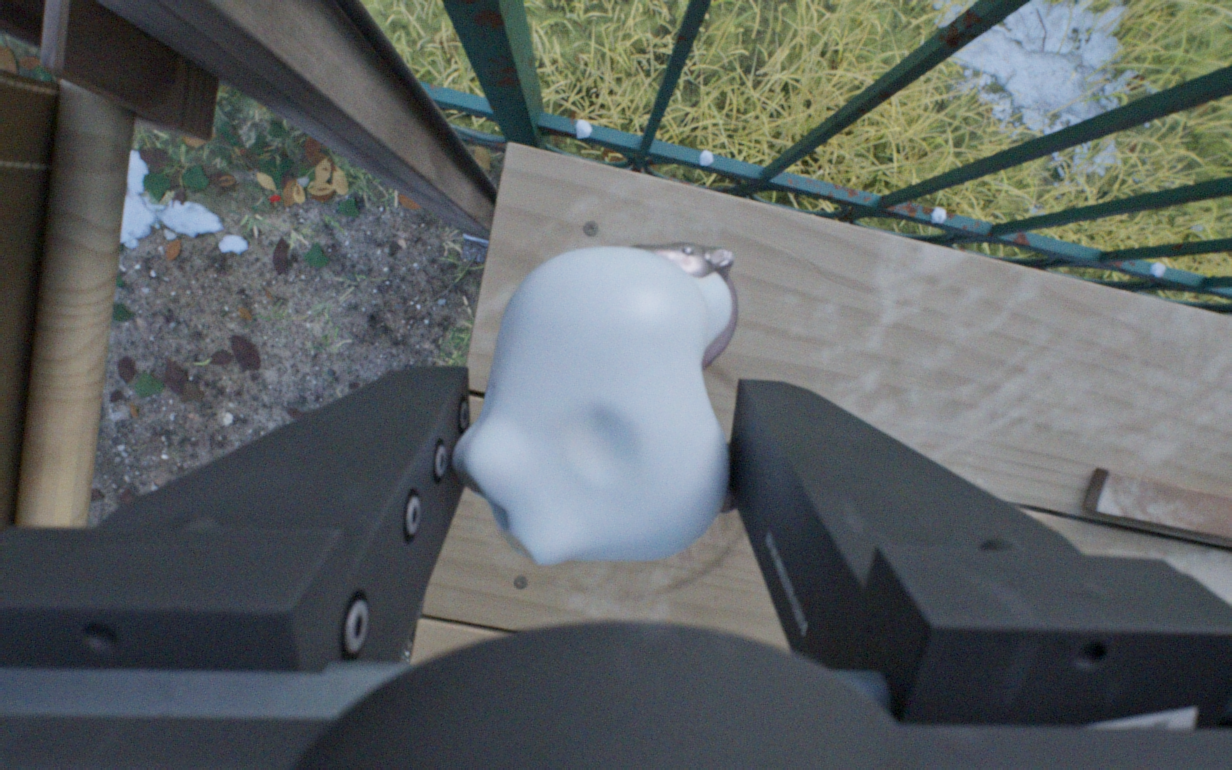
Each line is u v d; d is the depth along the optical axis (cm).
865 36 110.7
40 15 26.9
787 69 103.7
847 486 9.7
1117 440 35.6
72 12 23.6
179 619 5.6
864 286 33.5
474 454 11.3
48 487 29.6
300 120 37.7
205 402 116.0
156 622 5.6
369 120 37.2
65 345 28.8
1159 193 66.3
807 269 33.2
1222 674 6.4
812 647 9.0
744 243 32.8
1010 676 6.3
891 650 6.7
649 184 32.1
